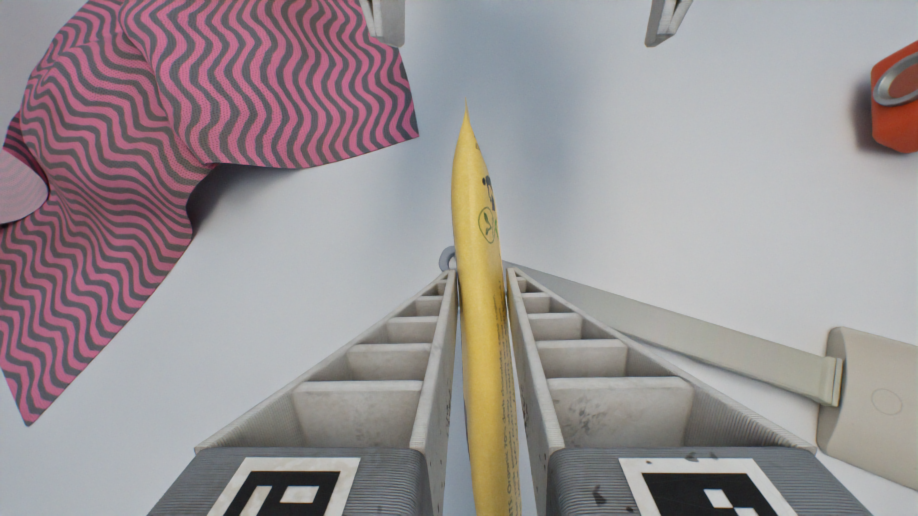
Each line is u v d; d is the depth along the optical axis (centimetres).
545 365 8.1
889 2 26.6
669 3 8.2
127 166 30.1
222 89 29.9
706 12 29.7
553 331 9.4
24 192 40.7
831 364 18.8
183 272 32.2
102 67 31.9
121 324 31.6
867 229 21.9
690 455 5.1
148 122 31.1
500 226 27.2
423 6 37.4
